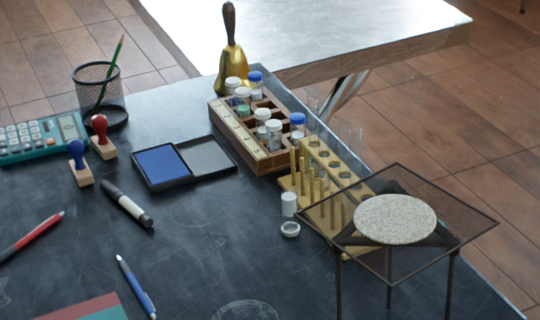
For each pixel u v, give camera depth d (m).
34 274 1.130
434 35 1.875
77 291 1.097
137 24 3.795
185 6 2.061
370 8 1.989
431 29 1.873
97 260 1.148
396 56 1.860
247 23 1.955
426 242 0.826
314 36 1.876
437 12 1.949
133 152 1.348
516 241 2.376
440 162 2.731
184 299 1.073
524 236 2.396
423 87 3.159
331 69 1.803
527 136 2.834
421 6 1.983
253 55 1.812
